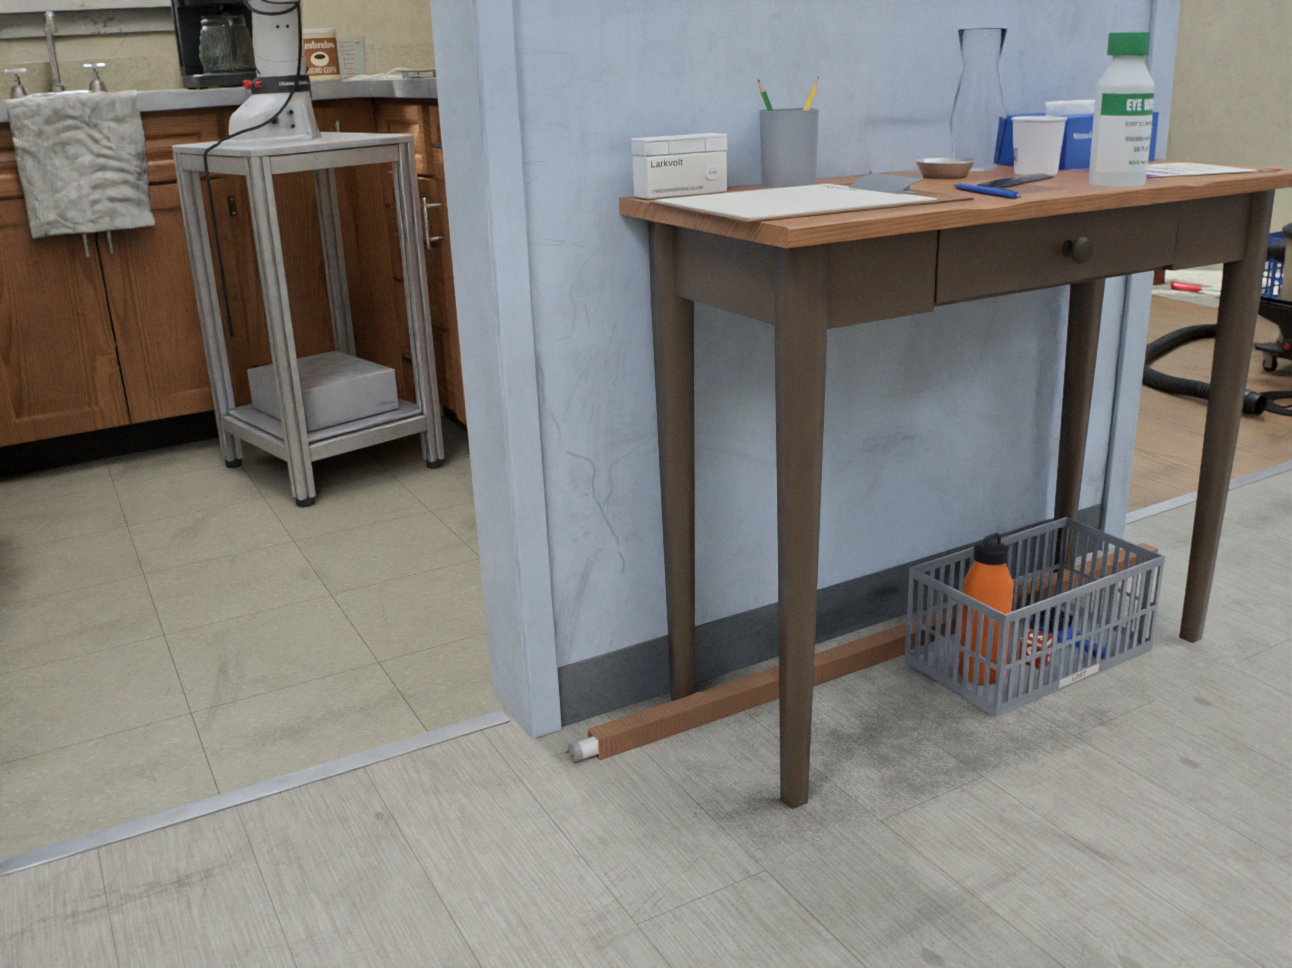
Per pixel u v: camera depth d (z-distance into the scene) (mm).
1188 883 1323
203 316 2726
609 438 1599
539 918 1317
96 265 2750
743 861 1399
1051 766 1558
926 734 1645
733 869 1386
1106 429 2130
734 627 1809
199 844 1460
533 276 1471
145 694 1824
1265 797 1468
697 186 1475
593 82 1433
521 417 1508
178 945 1286
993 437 1982
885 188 1411
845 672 1809
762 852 1414
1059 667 1725
